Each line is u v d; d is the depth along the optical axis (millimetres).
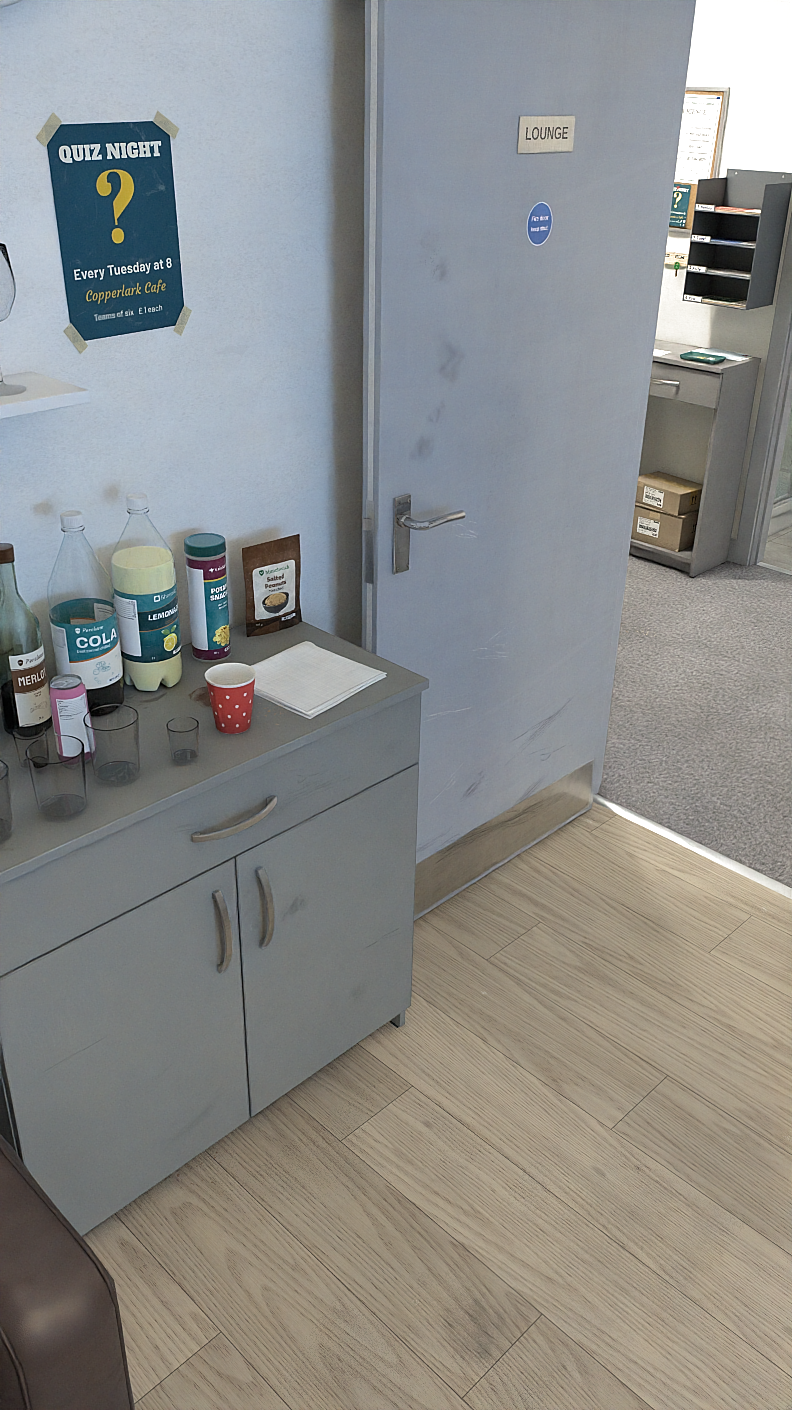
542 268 2204
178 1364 1758
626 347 2490
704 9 4149
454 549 2311
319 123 1935
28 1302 1195
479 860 2797
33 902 1558
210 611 1990
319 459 2201
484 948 2618
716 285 4456
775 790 3233
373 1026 2280
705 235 4322
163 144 1746
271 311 2000
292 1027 2086
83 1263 1240
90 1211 1865
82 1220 1859
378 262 1916
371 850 2069
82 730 1693
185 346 1901
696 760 3369
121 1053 1787
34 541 1828
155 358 1868
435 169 1924
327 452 2210
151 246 1791
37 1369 1184
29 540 1821
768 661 3962
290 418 2114
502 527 2399
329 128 1953
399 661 2311
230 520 2098
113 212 1727
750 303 4208
